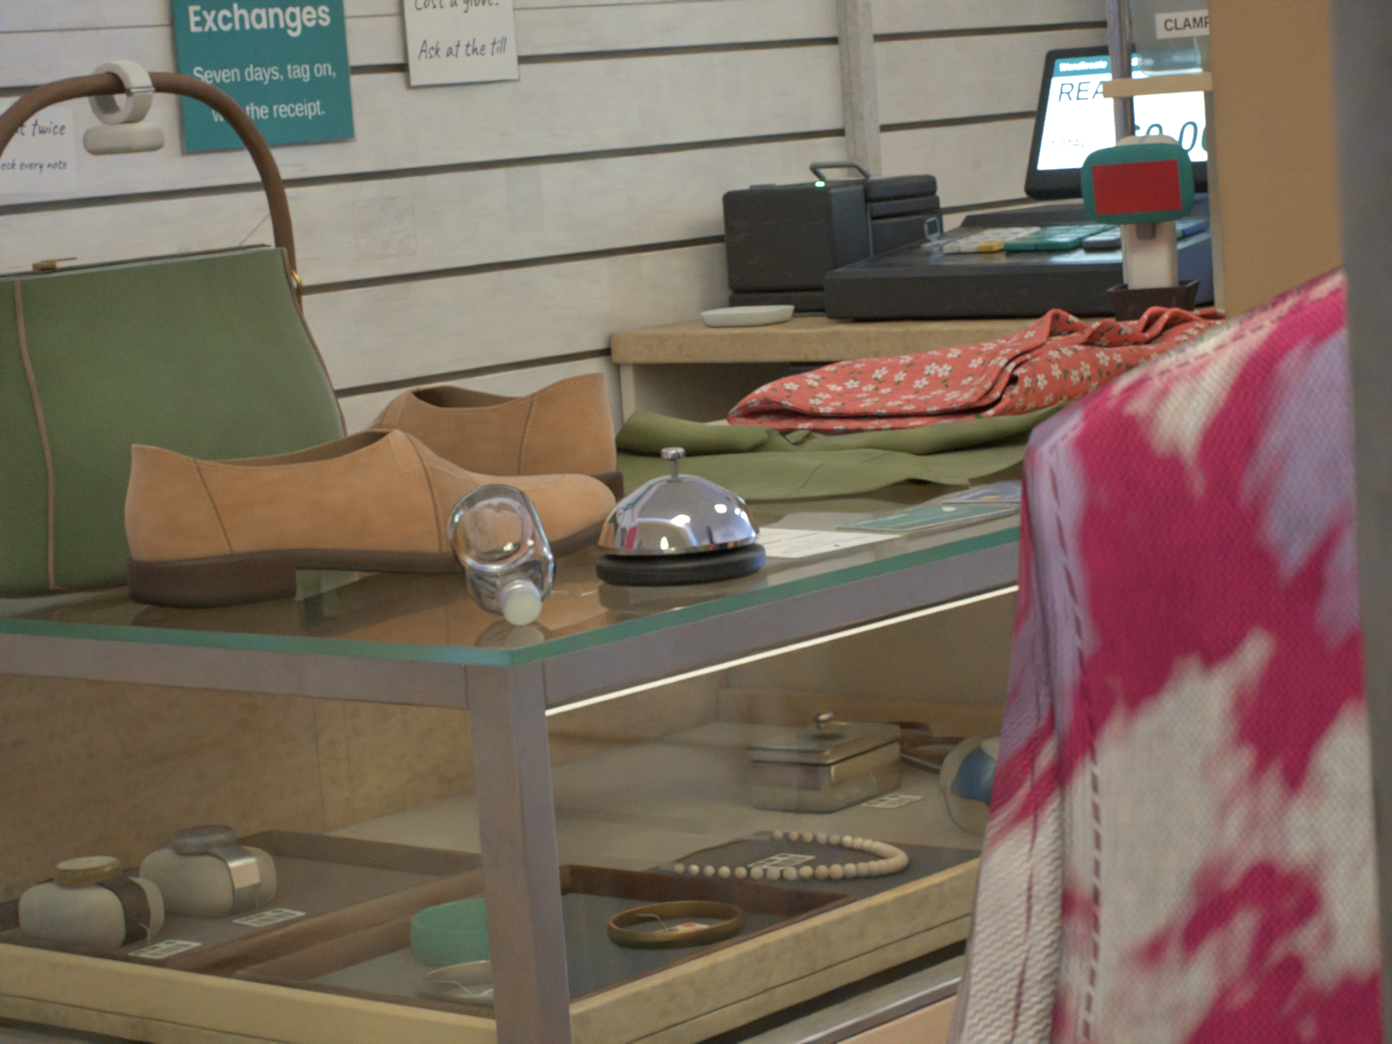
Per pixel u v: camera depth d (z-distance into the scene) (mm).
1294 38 2196
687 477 1729
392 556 1784
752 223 3654
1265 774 505
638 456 2163
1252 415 498
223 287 1954
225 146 3202
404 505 1789
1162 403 507
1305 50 2192
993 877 535
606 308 3607
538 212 3527
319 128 3290
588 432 1993
